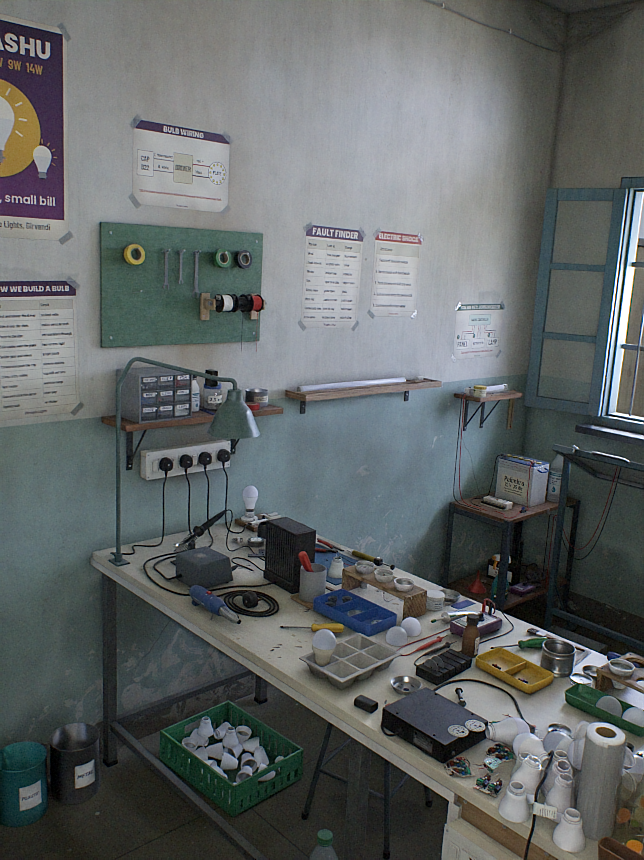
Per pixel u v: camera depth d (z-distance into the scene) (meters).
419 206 3.387
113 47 2.385
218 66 2.630
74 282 2.441
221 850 2.405
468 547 4.097
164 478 2.791
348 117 3.038
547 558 4.220
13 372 2.367
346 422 3.338
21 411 2.405
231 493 3.001
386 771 2.400
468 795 1.543
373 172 3.176
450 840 1.547
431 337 3.597
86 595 2.671
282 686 1.947
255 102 2.751
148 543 2.733
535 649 2.120
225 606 2.208
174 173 2.595
